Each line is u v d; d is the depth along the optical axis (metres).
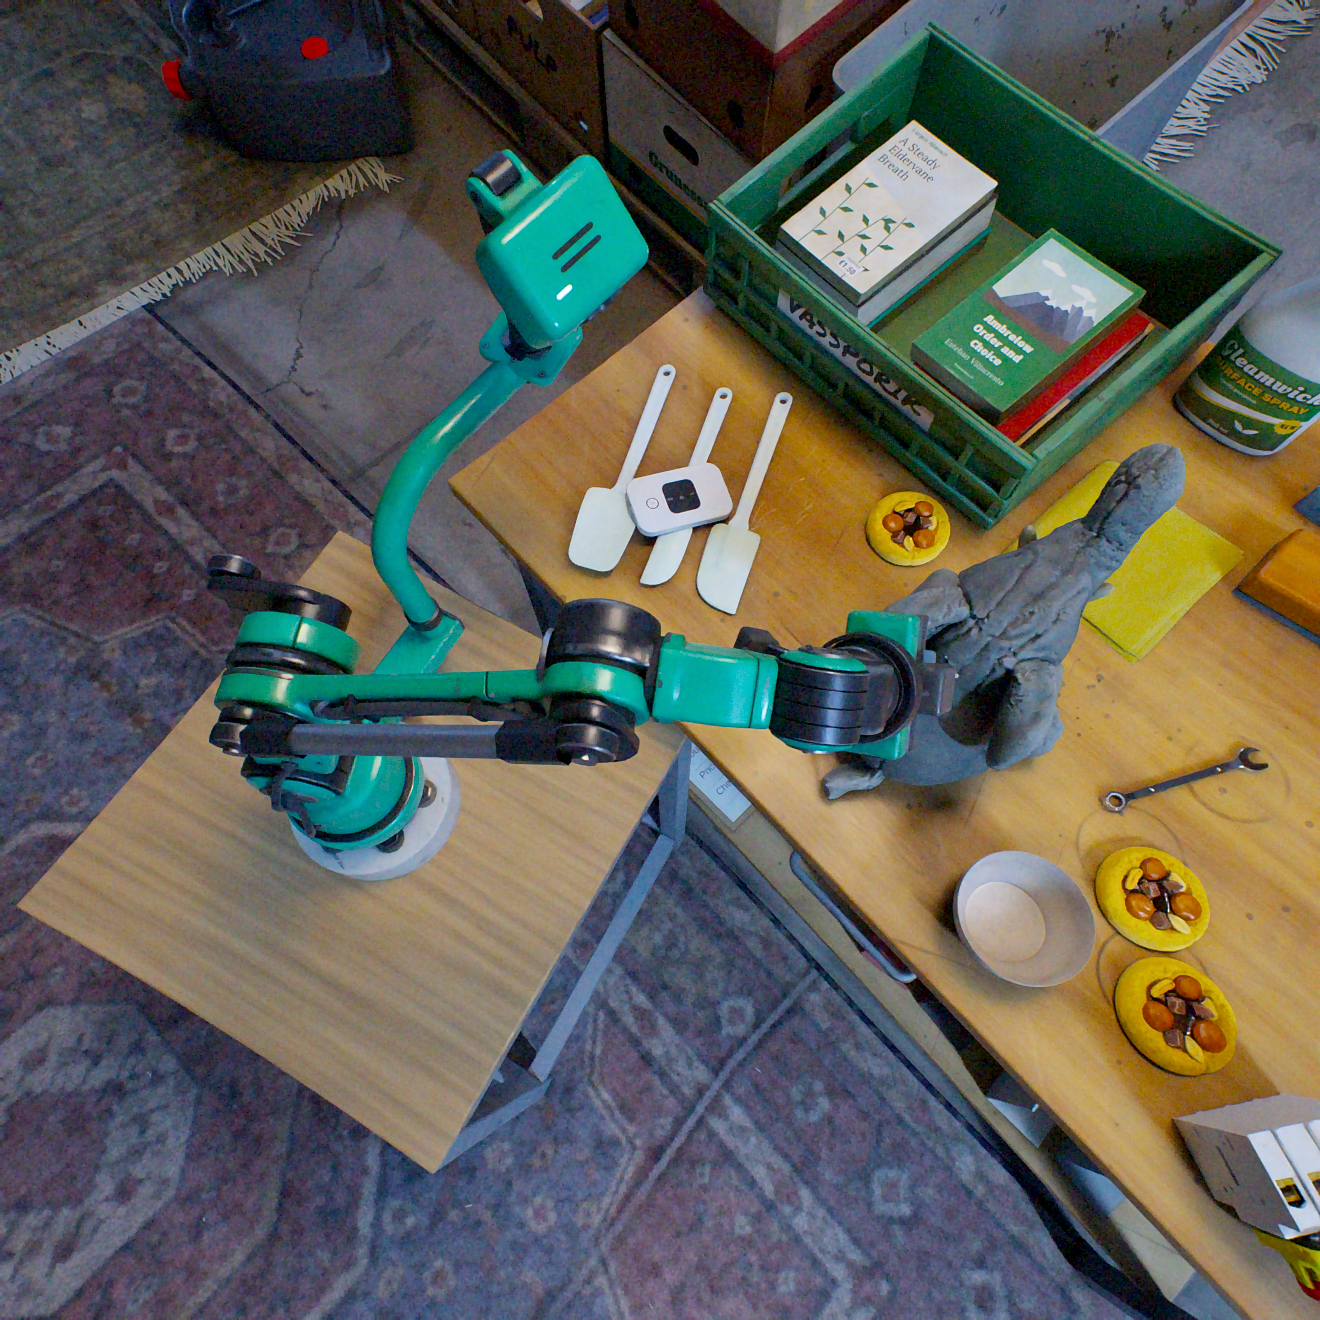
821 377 0.939
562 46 1.766
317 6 2.036
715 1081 1.432
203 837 0.881
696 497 0.906
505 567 1.754
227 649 1.701
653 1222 1.375
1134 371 0.822
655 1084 1.432
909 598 0.670
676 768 0.991
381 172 2.087
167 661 1.695
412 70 2.187
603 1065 1.443
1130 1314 1.229
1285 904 0.783
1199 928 0.762
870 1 1.455
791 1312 1.339
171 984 0.838
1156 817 0.807
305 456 1.842
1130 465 0.636
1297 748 0.827
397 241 2.029
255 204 2.058
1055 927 0.764
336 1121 1.429
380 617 0.957
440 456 0.679
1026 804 0.812
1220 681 0.849
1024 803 0.813
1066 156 0.933
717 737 0.839
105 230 2.032
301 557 1.765
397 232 2.037
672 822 1.297
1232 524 0.902
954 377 0.882
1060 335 0.891
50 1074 1.468
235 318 1.962
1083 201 0.947
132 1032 1.482
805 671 0.394
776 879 1.341
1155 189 0.892
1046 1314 1.338
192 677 1.683
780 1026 1.456
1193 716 0.838
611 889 1.533
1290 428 0.882
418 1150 0.787
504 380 0.693
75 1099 1.455
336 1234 1.383
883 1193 1.382
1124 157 0.902
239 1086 1.450
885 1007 1.281
